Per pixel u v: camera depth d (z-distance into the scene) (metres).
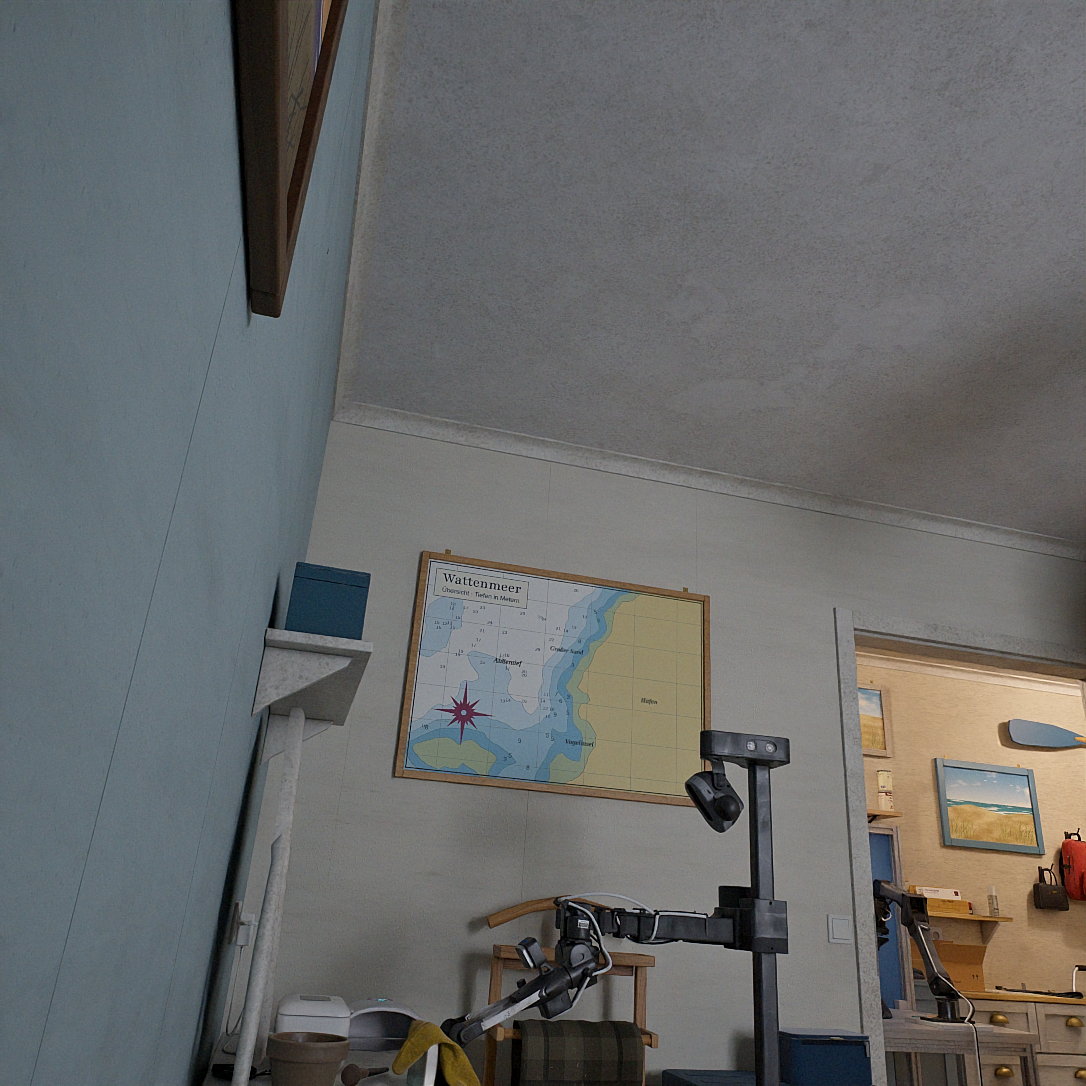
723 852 2.636
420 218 2.017
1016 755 5.033
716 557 2.997
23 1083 0.352
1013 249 1.984
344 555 2.652
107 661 0.375
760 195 1.886
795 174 1.827
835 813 2.777
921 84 1.614
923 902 3.502
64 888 0.366
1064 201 1.846
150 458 0.393
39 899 0.331
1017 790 4.937
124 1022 0.590
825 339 2.332
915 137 1.722
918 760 4.852
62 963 0.385
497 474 2.888
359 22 1.209
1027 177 1.794
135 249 0.315
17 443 0.235
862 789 2.814
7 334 0.217
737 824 2.678
